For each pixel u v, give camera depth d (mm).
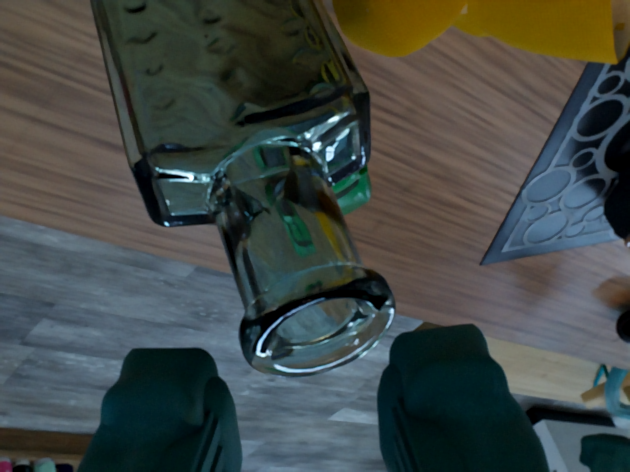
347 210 288
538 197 343
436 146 295
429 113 280
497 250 368
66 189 255
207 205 150
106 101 232
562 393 944
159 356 130
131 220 277
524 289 409
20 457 2250
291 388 2654
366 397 2898
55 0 201
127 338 2125
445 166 307
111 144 246
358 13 205
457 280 380
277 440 2964
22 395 2193
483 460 112
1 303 1850
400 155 293
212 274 2014
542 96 291
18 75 216
